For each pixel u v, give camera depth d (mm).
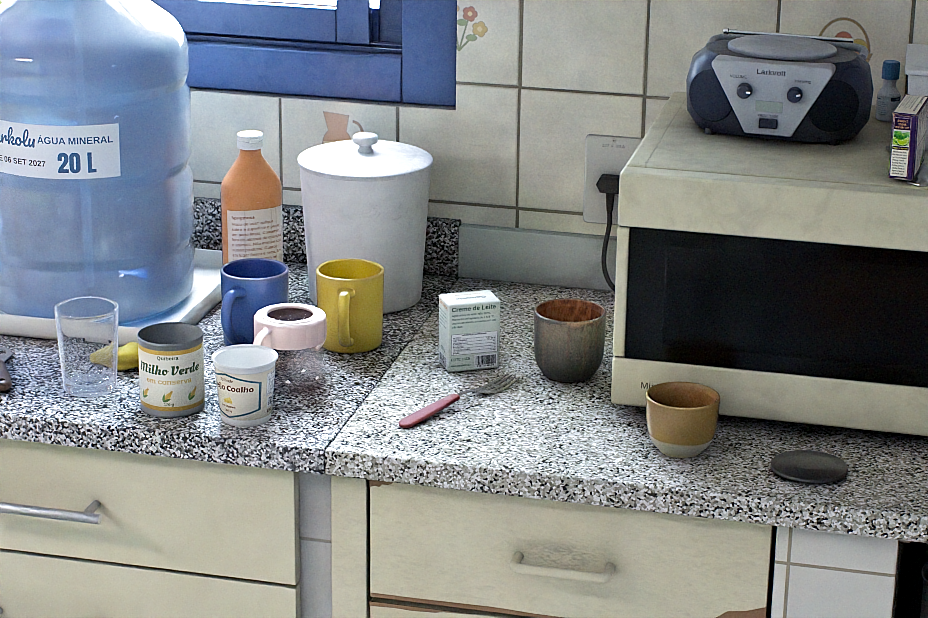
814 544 2285
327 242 2739
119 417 2440
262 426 2421
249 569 2463
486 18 2803
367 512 2405
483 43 2815
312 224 2751
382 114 2880
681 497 2279
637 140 2801
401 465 2345
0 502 2467
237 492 2434
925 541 2231
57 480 2485
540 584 2377
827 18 2700
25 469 2490
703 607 2339
